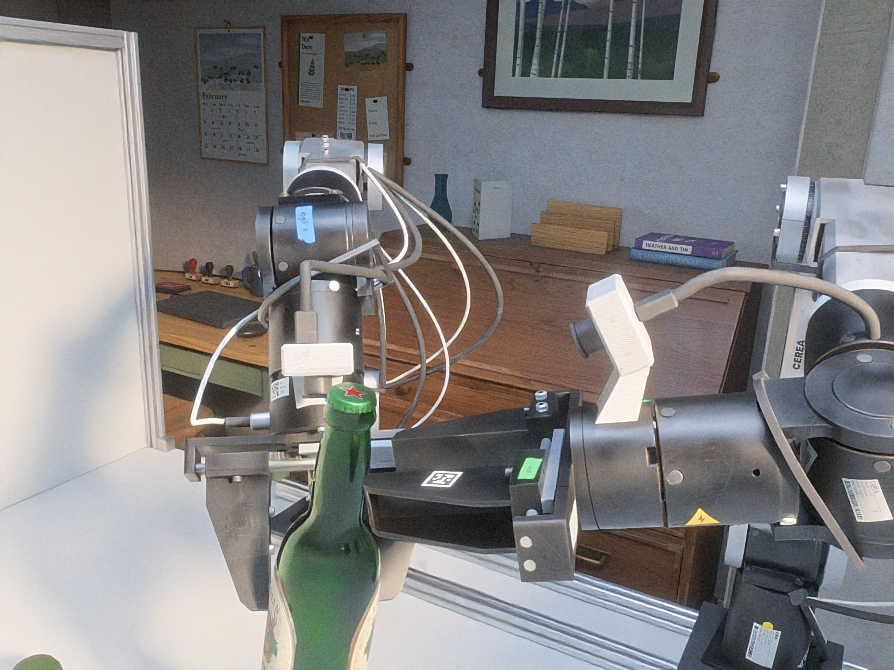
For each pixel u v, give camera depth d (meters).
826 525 0.339
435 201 2.091
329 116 2.357
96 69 0.962
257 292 2.523
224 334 2.119
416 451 0.400
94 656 0.713
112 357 1.057
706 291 1.656
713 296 1.640
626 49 1.886
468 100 2.132
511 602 0.815
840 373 0.330
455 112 2.159
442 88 2.162
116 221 1.025
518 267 1.848
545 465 0.337
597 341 0.338
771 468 0.317
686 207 1.915
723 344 1.587
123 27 2.703
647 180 1.946
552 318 1.754
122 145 1.014
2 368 0.922
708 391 1.551
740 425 0.325
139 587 0.815
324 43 2.304
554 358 1.704
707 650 0.708
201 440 0.441
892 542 0.325
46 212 0.937
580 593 0.822
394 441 0.401
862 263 0.426
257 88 2.470
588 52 1.932
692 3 1.791
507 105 2.053
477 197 2.023
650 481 0.329
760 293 1.841
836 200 0.484
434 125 2.200
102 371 1.047
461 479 0.342
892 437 0.296
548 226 1.927
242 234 2.653
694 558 1.635
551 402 0.398
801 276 0.339
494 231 2.028
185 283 2.668
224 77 2.525
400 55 2.178
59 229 0.956
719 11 1.778
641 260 1.802
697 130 1.861
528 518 0.297
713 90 1.823
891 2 1.327
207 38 2.522
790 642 0.658
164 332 2.117
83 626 0.752
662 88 1.866
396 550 0.437
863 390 0.318
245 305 2.328
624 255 1.873
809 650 0.714
